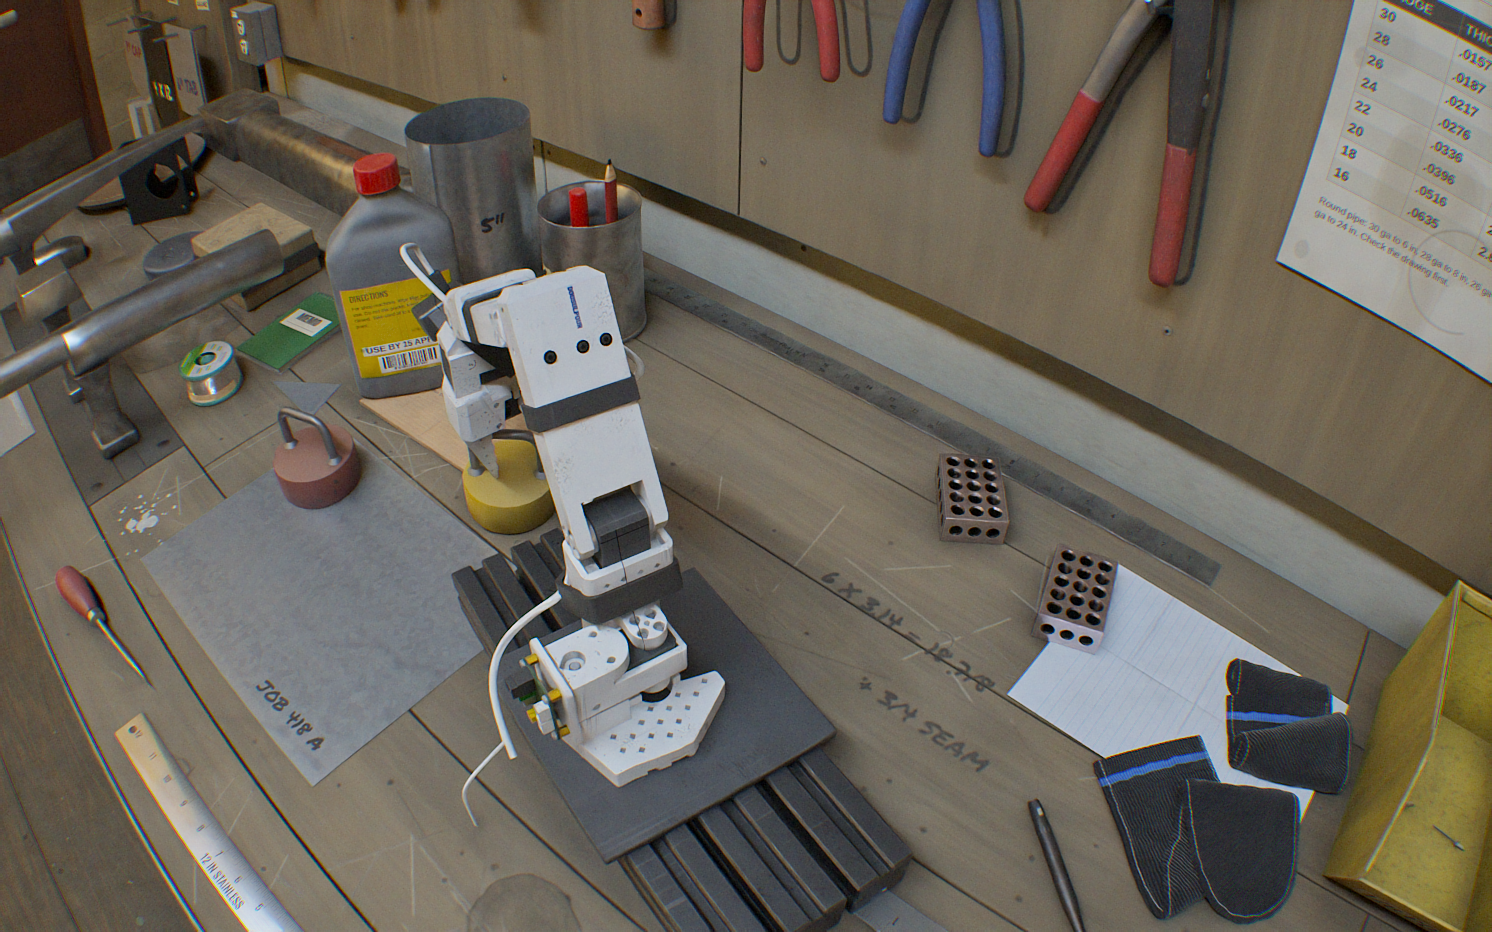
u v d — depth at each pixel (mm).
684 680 553
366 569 692
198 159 1333
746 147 859
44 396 853
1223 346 633
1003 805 555
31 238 926
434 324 660
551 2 926
